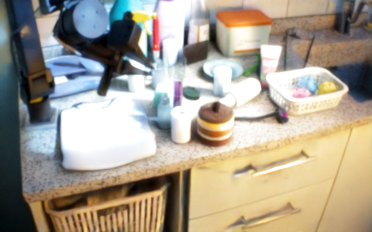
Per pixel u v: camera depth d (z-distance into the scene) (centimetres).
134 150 89.5
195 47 126.0
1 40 118.6
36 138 95.3
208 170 98.3
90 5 59.3
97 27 60.3
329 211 132.5
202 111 93.4
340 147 113.6
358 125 107.7
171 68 126.3
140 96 112.2
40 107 95.7
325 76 116.0
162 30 124.7
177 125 92.5
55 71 113.7
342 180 124.3
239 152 95.7
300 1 149.4
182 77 121.7
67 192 83.7
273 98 110.9
